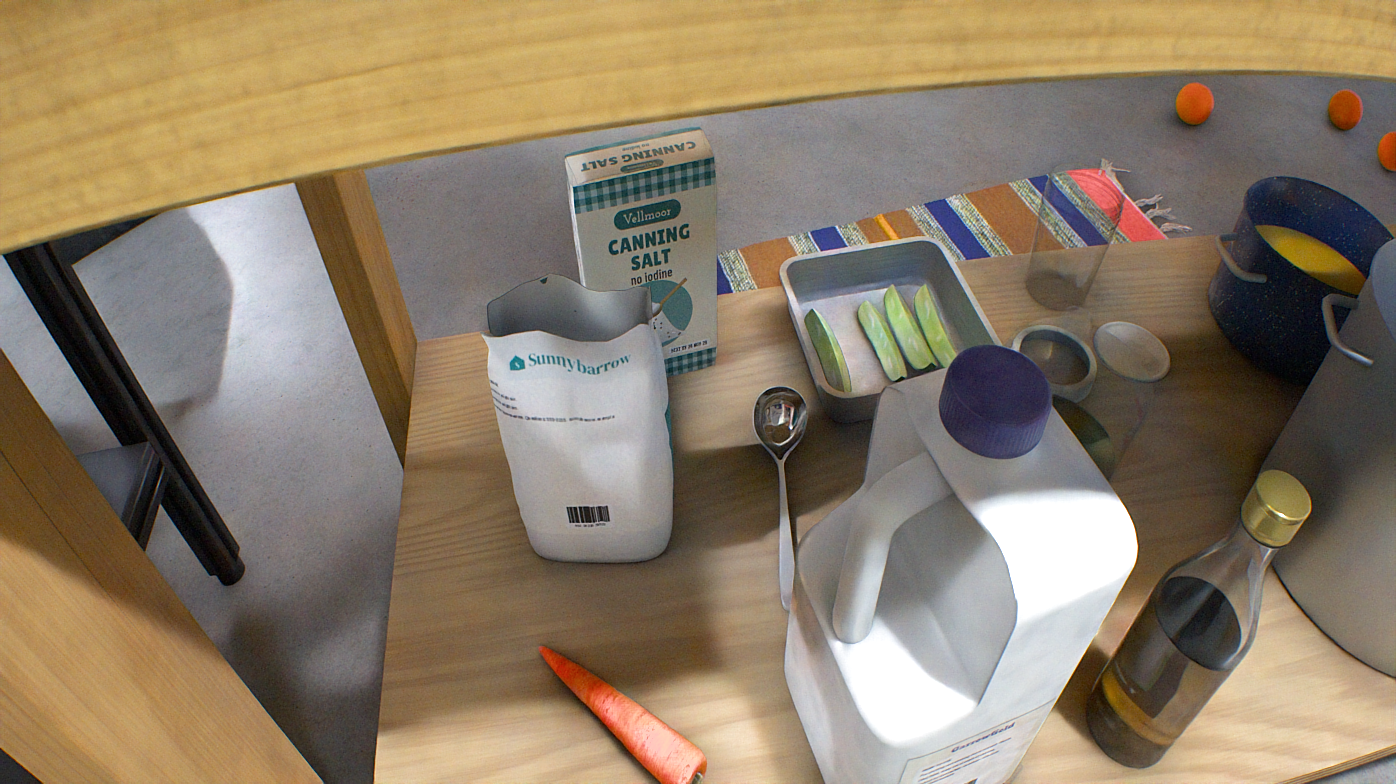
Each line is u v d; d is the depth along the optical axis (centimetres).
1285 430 66.1
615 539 67.2
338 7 13.3
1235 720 58.1
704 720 61.4
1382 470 52.4
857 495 52.5
